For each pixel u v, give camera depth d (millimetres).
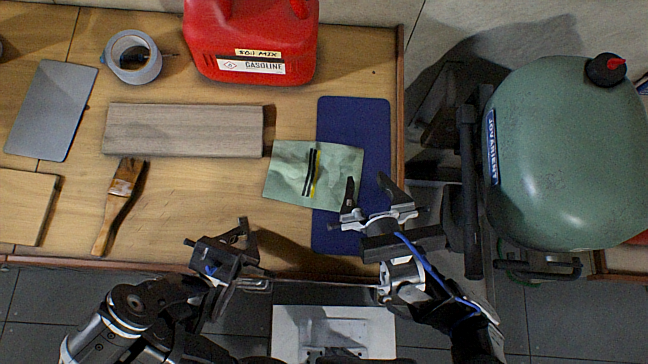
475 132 1097
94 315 440
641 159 772
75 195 881
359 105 955
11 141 910
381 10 971
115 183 876
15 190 869
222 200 885
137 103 928
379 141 930
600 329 1718
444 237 602
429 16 980
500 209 864
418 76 1219
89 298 1710
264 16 823
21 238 840
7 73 962
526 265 882
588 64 830
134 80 936
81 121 931
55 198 878
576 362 1679
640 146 780
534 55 1095
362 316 1259
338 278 826
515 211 815
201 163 908
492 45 1066
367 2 949
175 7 1006
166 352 456
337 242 861
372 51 1002
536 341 1698
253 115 925
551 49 1068
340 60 993
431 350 1679
